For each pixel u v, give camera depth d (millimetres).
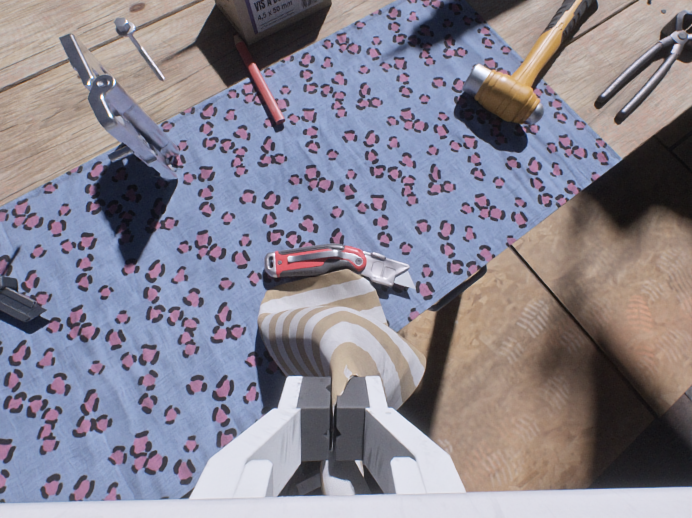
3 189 323
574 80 390
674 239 1260
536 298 1174
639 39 412
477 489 1006
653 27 418
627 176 1326
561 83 388
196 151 342
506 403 1075
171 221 321
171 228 319
